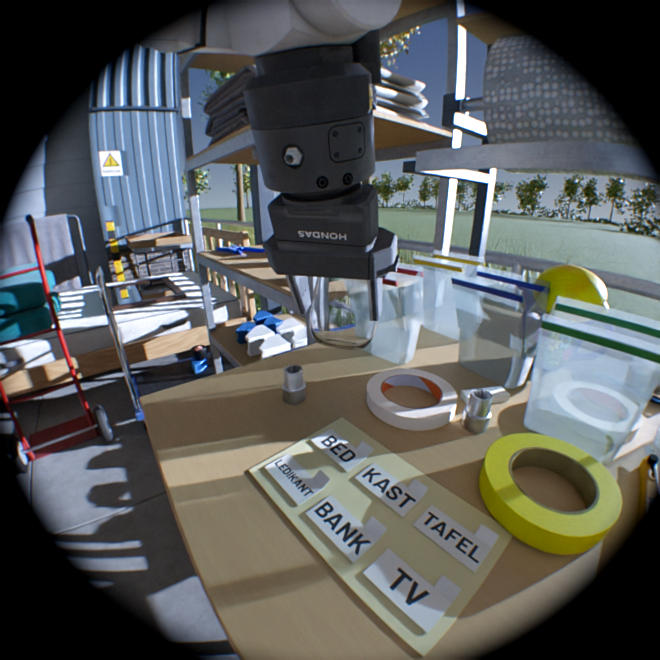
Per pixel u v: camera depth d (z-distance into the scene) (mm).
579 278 354
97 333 1721
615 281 733
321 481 281
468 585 195
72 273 3326
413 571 205
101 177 3429
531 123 391
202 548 220
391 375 432
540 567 201
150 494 1217
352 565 212
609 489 234
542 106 365
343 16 130
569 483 273
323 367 488
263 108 177
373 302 293
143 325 1873
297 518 248
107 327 1750
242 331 1391
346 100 175
